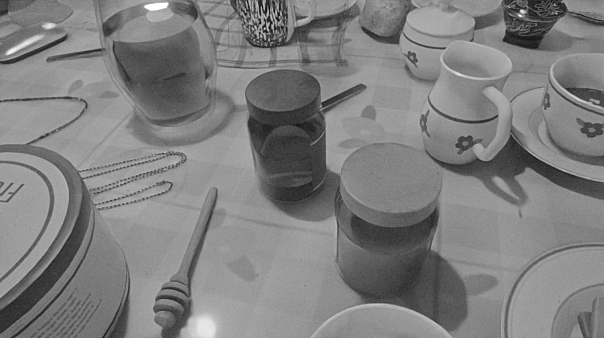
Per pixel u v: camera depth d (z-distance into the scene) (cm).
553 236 34.0
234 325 29.6
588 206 36.1
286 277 32.3
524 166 40.0
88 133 46.7
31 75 56.7
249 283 32.0
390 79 52.2
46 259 22.9
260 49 59.2
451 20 46.3
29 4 73.5
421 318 20.0
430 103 38.2
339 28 62.9
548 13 51.7
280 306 30.5
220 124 46.9
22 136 46.9
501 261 32.5
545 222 35.0
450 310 29.8
